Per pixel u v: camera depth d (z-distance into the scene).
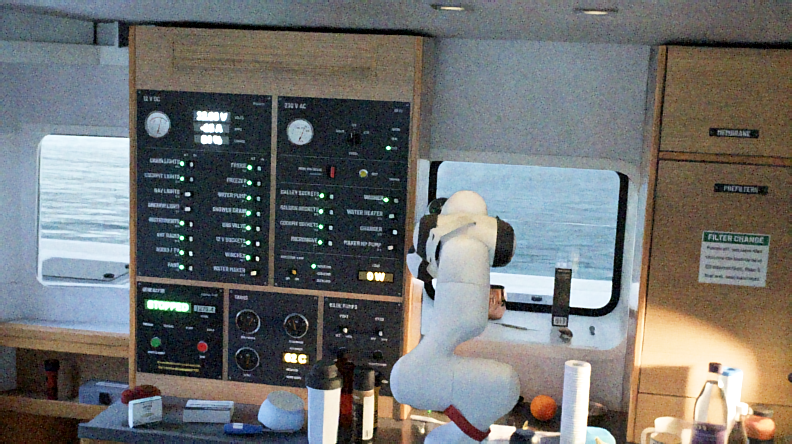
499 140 2.803
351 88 2.601
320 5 2.059
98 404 3.179
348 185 2.639
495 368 1.889
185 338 2.788
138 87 2.703
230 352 2.771
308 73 2.609
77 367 3.309
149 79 2.694
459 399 1.878
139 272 2.781
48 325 3.273
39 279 3.331
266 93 2.643
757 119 2.436
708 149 2.467
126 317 3.342
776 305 2.496
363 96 2.599
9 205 3.253
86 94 3.221
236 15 2.409
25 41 2.560
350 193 2.641
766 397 2.535
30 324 3.276
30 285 3.323
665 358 2.565
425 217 2.072
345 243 2.665
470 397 1.873
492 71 2.777
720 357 2.540
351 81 2.592
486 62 2.776
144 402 2.572
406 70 2.569
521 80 2.767
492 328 3.027
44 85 3.216
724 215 2.485
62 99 3.223
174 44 2.660
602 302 4.035
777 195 2.455
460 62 2.789
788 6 1.674
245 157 2.677
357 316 2.690
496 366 1.894
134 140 2.726
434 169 3.244
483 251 1.968
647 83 2.705
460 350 2.916
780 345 2.509
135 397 2.693
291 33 2.606
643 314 2.555
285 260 2.702
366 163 2.621
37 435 3.609
